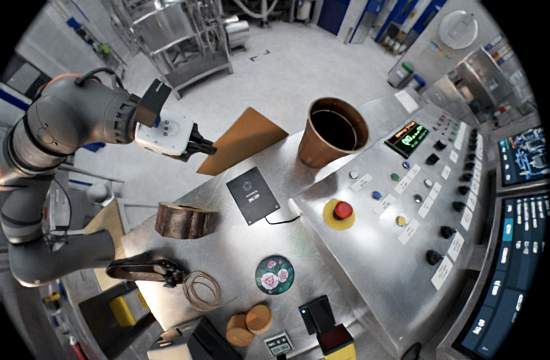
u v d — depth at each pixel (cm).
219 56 149.0
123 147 142.9
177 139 21.5
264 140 34.9
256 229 34.5
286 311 29.4
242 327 24.0
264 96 152.5
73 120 7.8
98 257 34.2
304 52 179.1
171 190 128.6
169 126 20.6
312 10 174.9
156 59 193.4
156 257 32.5
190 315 28.8
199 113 148.7
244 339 22.9
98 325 41.9
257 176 35.8
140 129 17.0
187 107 151.9
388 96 45.8
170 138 20.6
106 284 38.2
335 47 189.2
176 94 146.9
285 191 36.5
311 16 191.1
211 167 36.6
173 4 58.0
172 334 21.2
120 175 133.7
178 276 30.3
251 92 154.4
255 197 34.6
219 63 145.2
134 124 16.7
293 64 169.1
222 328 28.1
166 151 20.6
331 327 19.2
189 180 130.5
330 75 164.4
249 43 187.3
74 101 7.3
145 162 136.4
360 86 161.1
